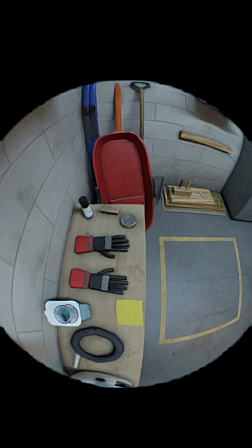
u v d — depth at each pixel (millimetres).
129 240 749
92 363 436
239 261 1091
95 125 745
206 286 1022
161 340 838
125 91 542
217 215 1347
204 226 1287
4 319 189
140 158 974
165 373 620
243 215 1161
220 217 1335
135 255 711
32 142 331
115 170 1027
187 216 1342
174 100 570
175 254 1170
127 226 757
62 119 471
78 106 570
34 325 356
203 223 1303
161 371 648
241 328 693
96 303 605
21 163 316
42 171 463
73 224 803
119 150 938
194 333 832
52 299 555
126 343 508
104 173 1033
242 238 1207
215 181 1340
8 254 305
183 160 1175
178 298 998
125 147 926
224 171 1167
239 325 737
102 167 1005
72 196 822
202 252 1166
